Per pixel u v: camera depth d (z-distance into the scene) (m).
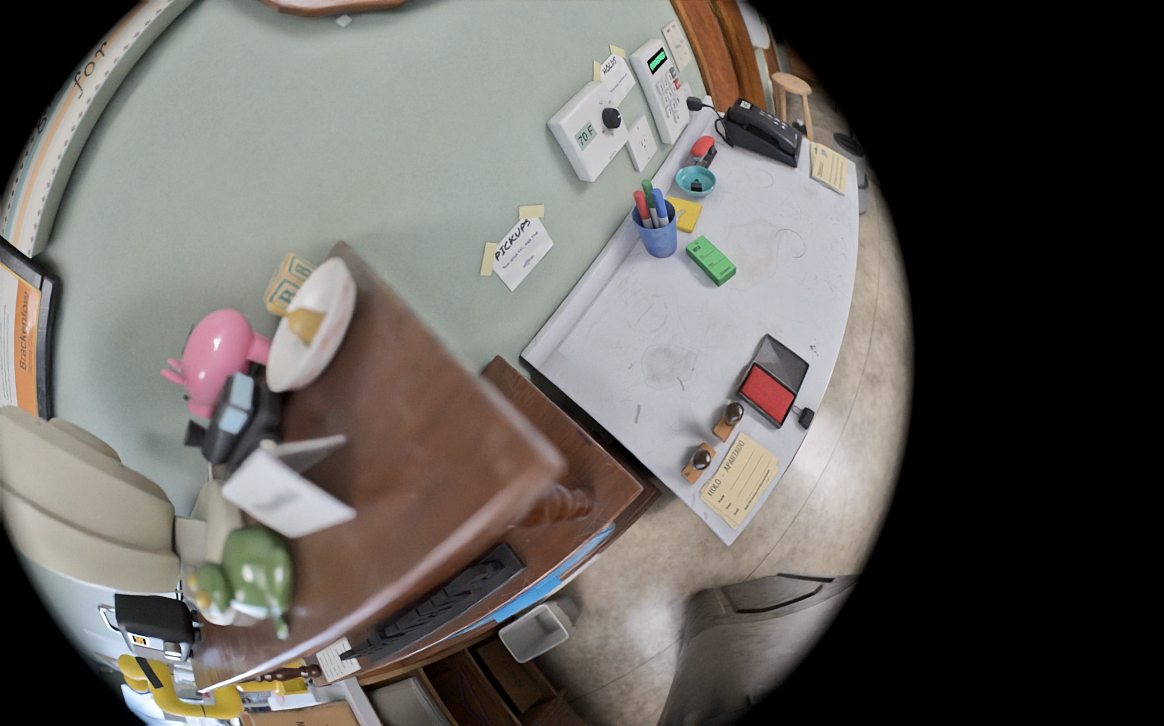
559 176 0.371
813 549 0.368
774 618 0.165
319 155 0.241
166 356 0.257
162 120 0.139
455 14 0.192
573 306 0.499
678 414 0.354
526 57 0.251
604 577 0.940
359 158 0.260
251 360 0.232
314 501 0.110
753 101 0.574
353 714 0.385
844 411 0.450
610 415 0.425
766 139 0.271
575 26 0.233
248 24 0.122
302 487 0.105
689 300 0.392
